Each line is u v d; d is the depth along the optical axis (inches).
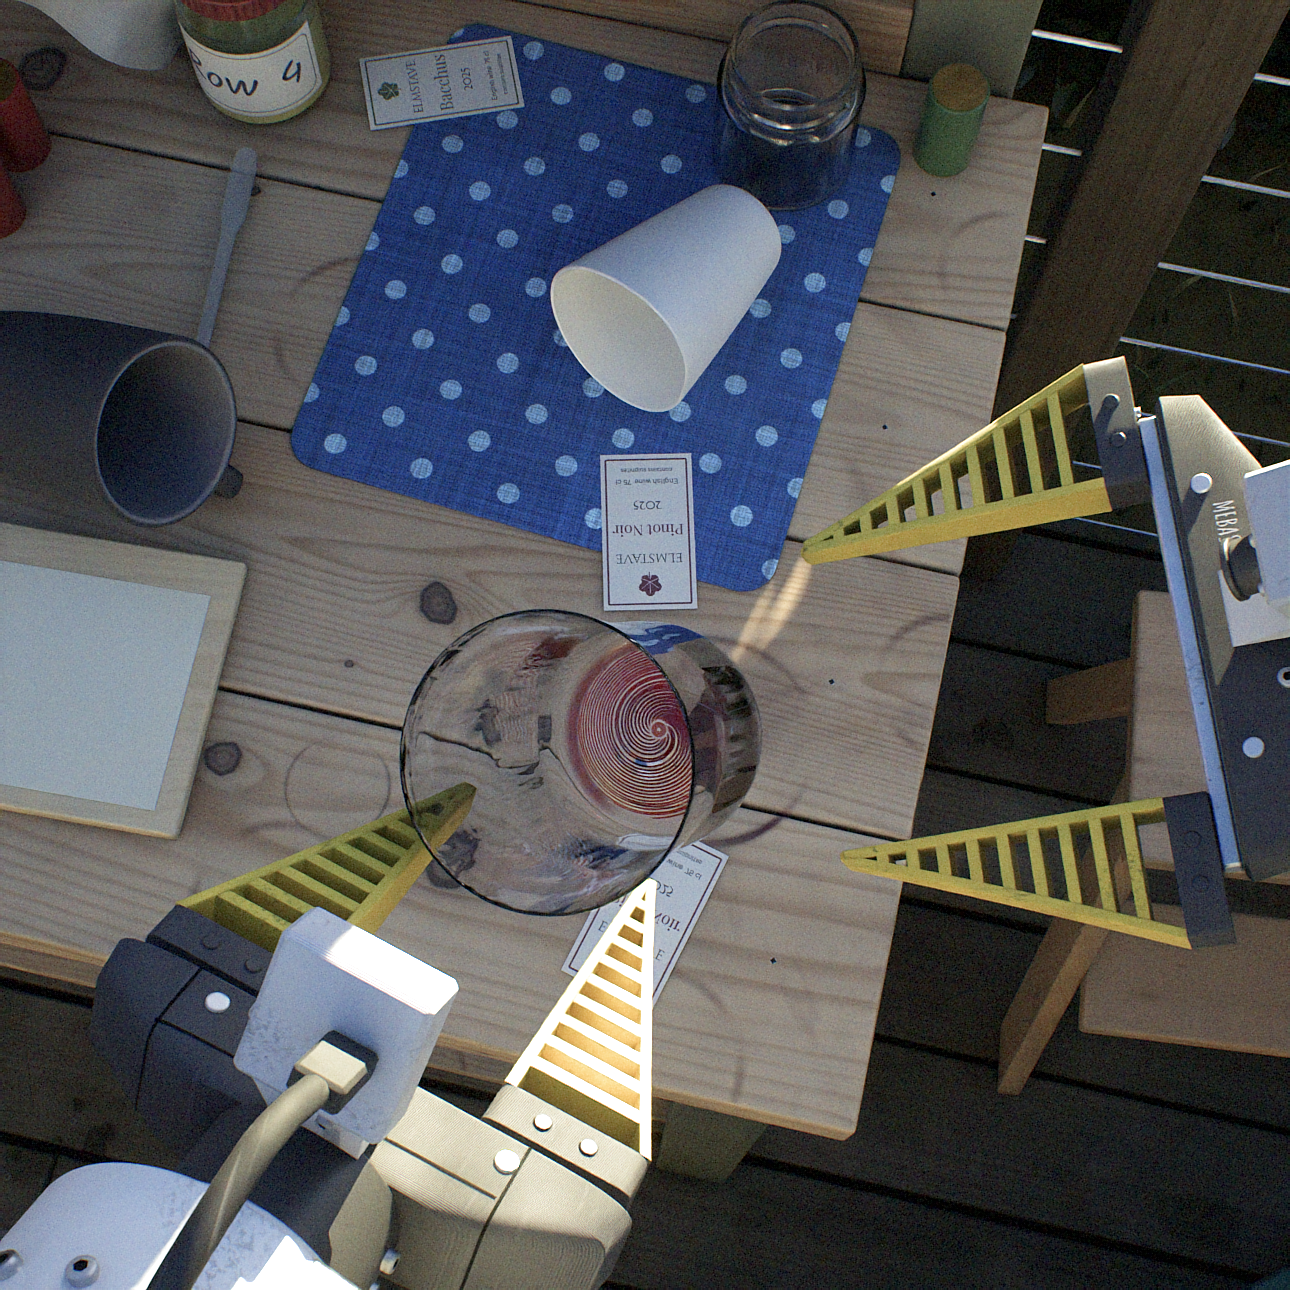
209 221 39.17
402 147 39.75
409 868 20.76
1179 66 43.57
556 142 39.75
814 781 35.55
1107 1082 67.22
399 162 39.58
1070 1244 65.51
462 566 36.84
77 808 34.93
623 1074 19.22
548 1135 18.35
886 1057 67.43
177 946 18.88
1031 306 54.46
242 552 36.90
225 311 38.53
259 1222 15.39
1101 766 70.81
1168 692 51.85
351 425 37.70
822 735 35.83
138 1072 18.22
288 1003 15.95
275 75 38.23
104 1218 15.25
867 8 38.69
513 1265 17.54
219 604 36.19
